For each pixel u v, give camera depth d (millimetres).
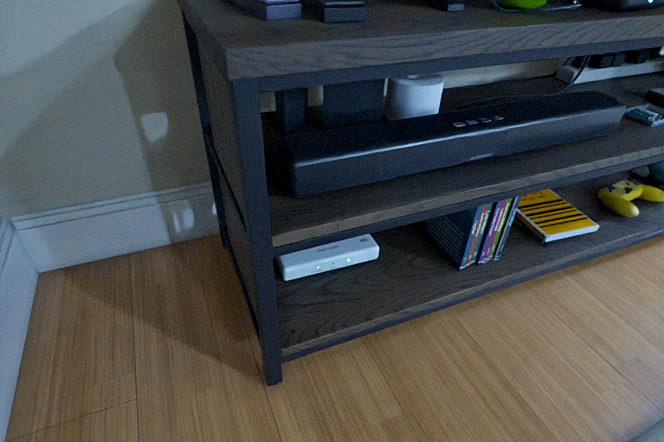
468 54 450
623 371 718
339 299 721
